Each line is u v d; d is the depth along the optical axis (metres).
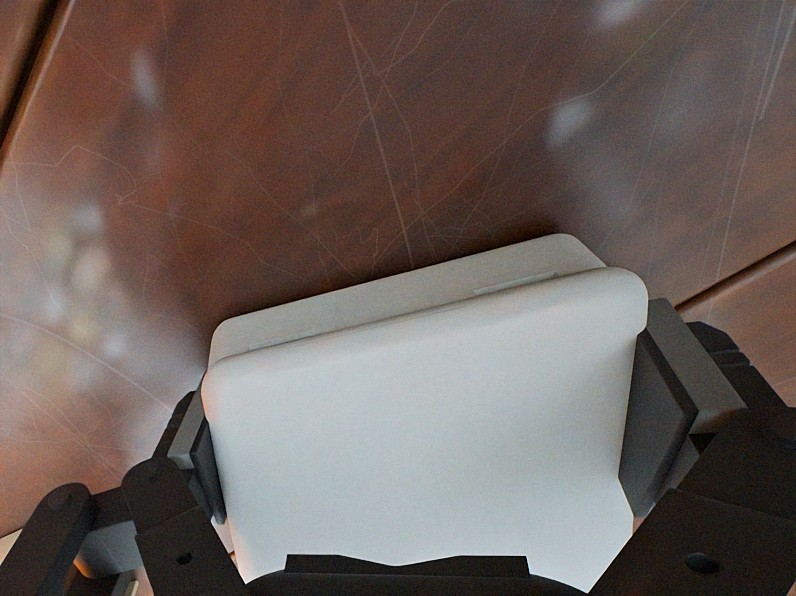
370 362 0.092
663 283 0.108
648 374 0.078
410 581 0.064
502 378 0.088
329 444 0.099
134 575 0.233
